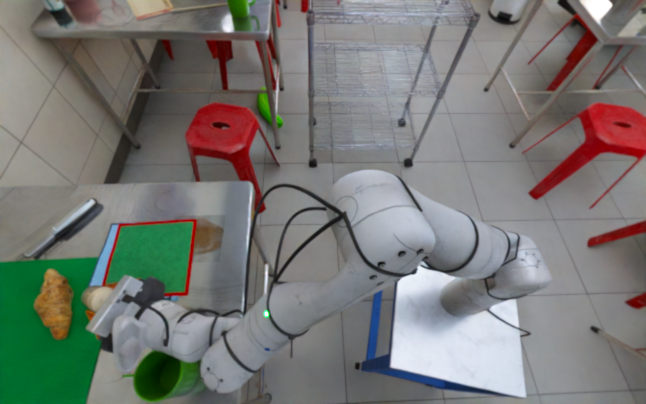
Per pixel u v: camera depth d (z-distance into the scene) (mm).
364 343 1354
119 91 1739
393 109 2067
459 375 750
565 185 1806
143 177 1739
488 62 2347
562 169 1580
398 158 1865
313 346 1341
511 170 1847
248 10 1244
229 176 1761
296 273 1498
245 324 407
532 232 1648
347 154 1867
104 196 823
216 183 855
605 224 1687
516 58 2381
